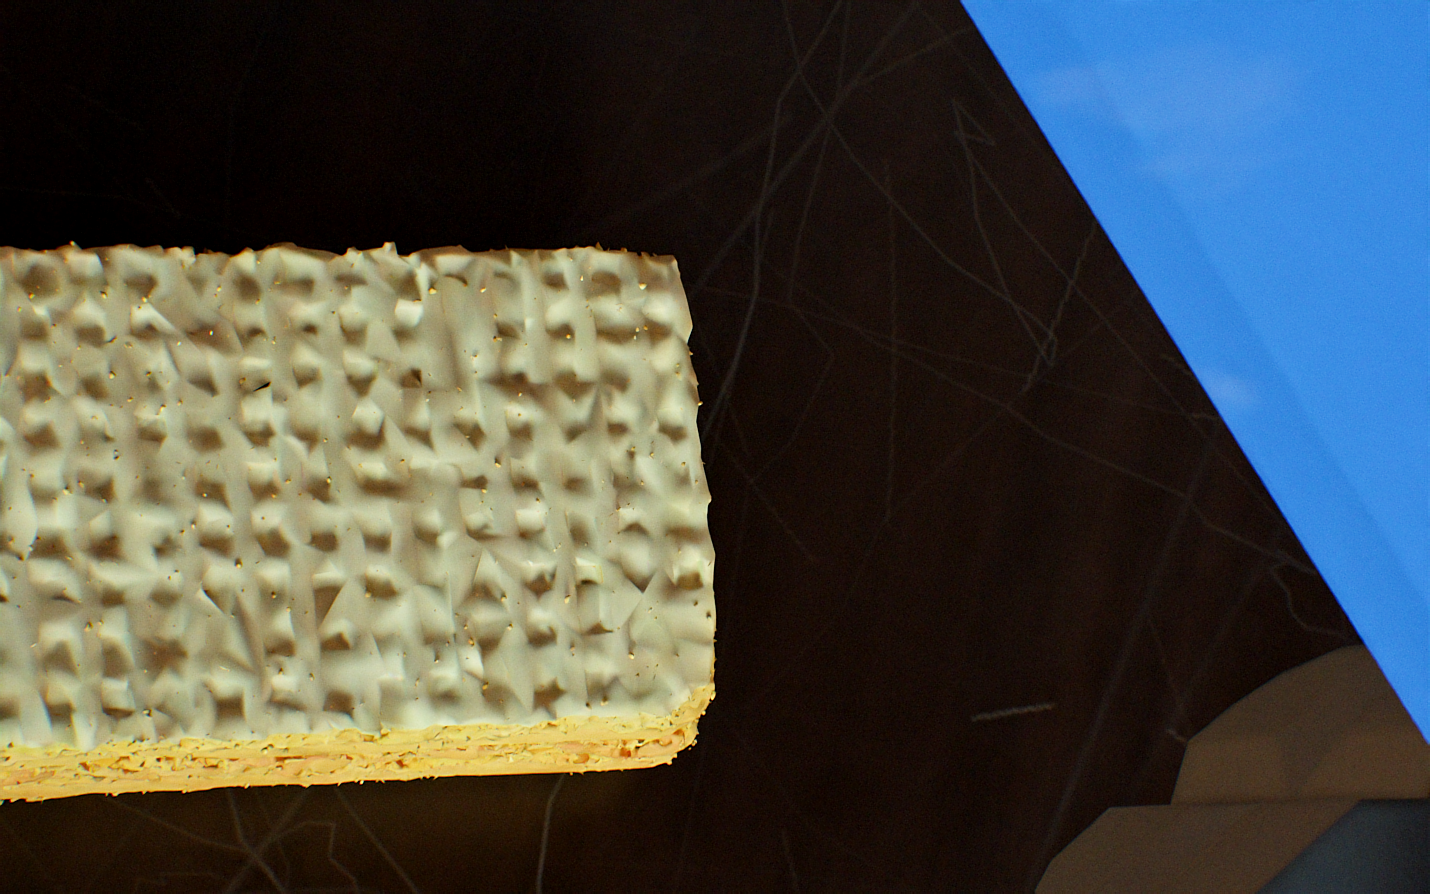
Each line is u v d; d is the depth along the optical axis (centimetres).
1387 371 9.4
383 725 21.5
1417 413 9.4
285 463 21.7
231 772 21.9
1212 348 10.0
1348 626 25.5
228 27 24.0
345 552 21.7
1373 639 10.3
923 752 24.2
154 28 23.9
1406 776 14.3
